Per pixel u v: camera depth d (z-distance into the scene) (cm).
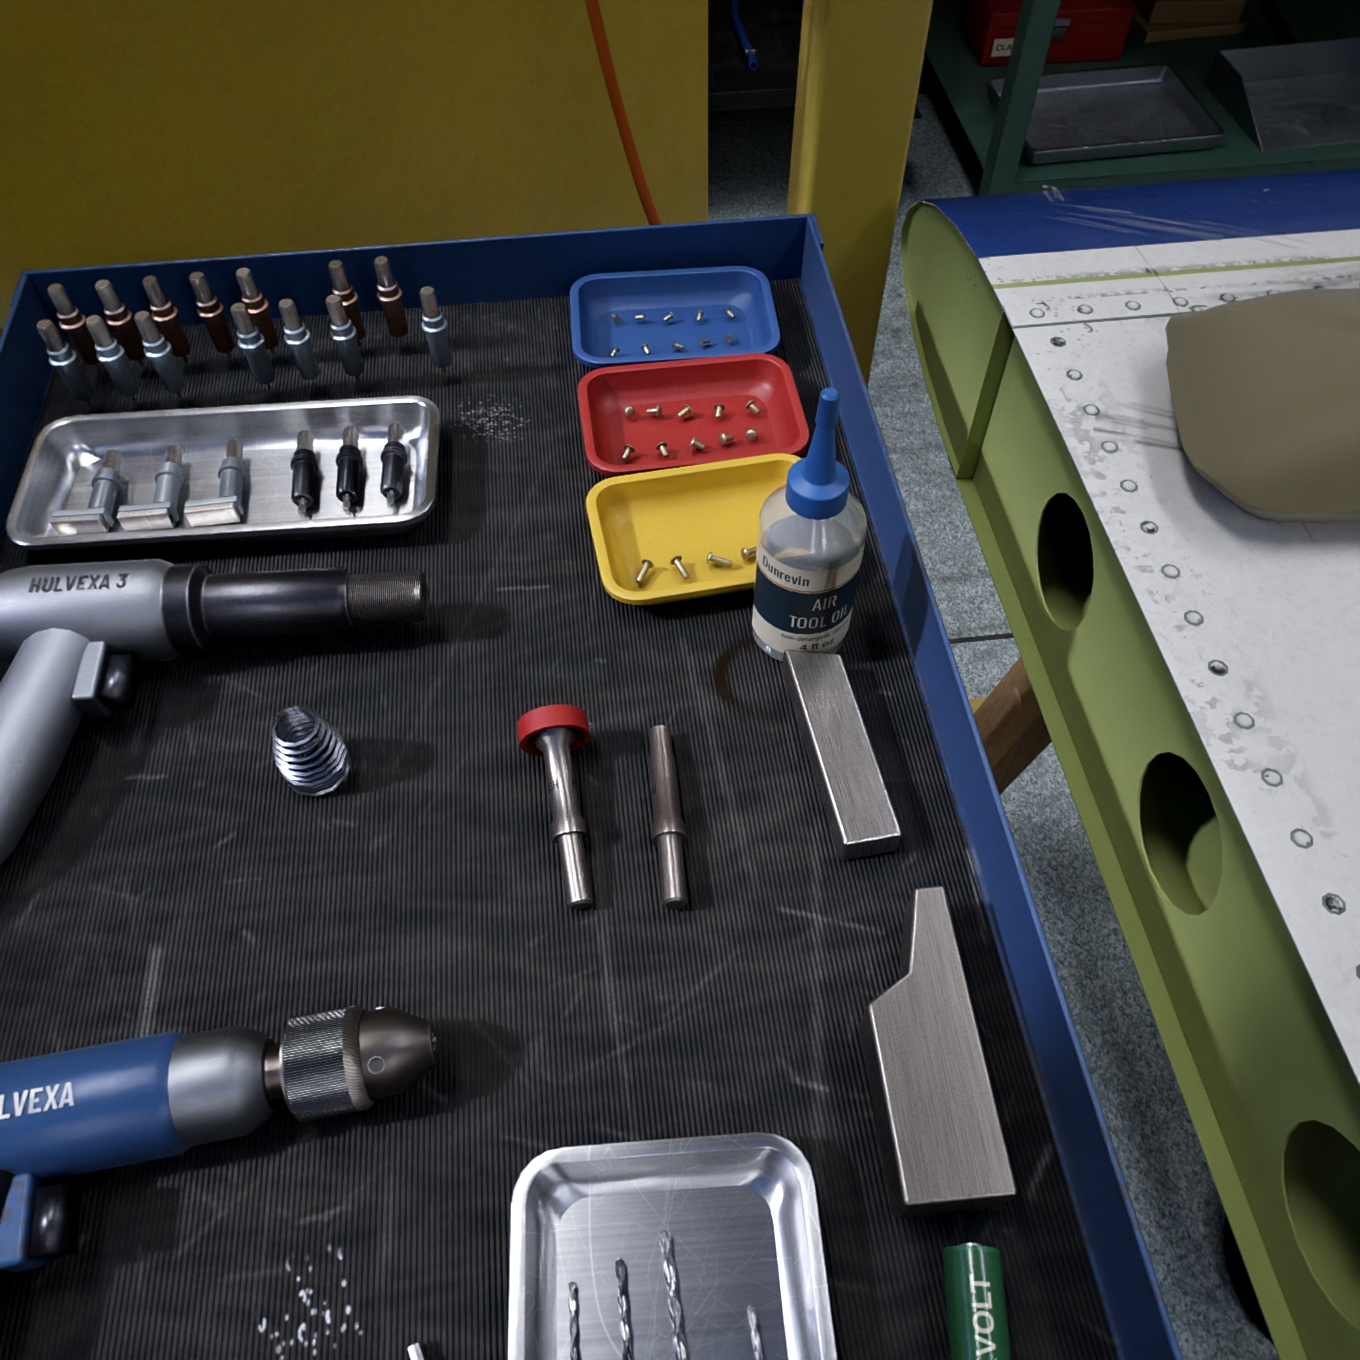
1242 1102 43.2
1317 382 46.5
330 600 49.0
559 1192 38.0
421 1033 38.6
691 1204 38.0
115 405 61.4
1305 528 47.8
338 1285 36.8
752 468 56.4
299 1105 37.2
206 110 73.0
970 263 61.5
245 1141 39.4
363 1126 39.6
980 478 64.9
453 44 89.0
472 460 58.9
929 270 68.5
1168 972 48.1
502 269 65.1
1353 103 194.2
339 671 51.0
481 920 44.1
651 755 47.5
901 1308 36.4
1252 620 44.9
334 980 42.7
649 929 43.9
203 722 49.5
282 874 45.2
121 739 49.0
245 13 72.4
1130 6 196.0
